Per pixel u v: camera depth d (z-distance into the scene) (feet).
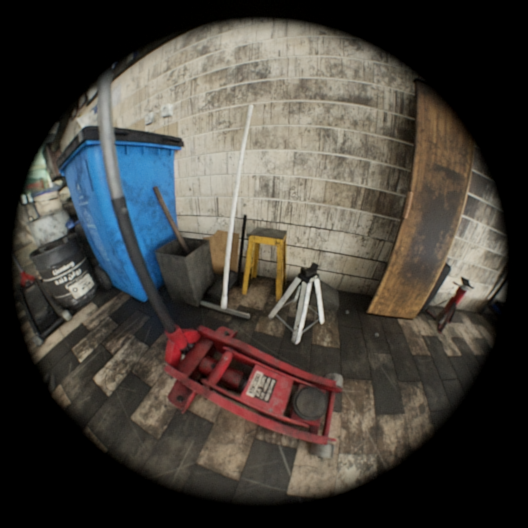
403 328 2.270
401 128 1.508
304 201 2.694
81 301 2.353
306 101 1.791
